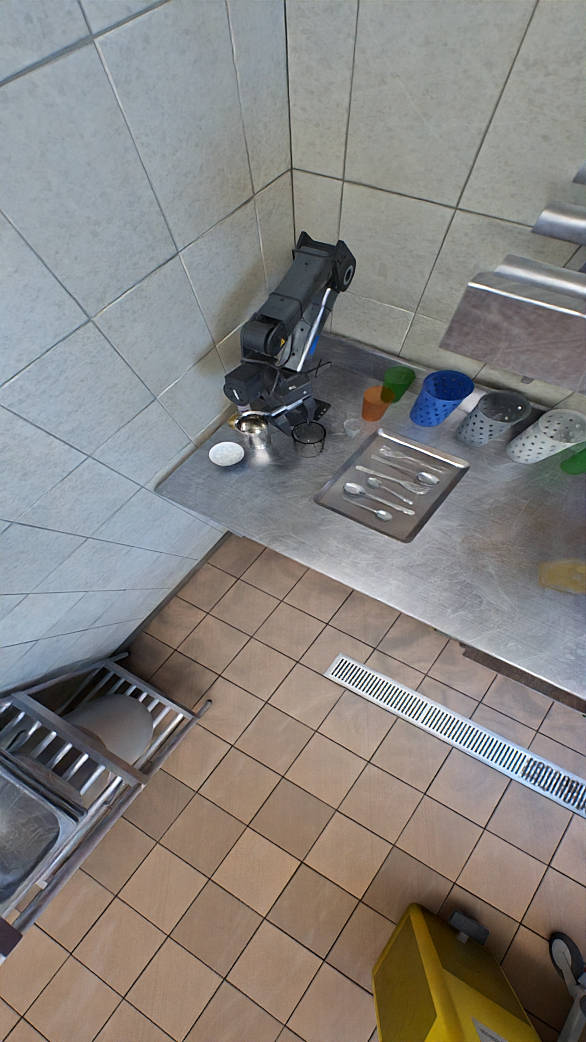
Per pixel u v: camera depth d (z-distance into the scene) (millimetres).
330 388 909
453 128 430
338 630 1513
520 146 418
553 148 408
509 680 1420
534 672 661
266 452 850
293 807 1303
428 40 376
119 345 518
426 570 736
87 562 837
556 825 1254
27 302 390
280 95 465
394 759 1343
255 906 1210
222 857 1260
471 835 1253
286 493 810
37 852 767
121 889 1242
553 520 762
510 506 778
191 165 433
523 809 1273
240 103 433
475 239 532
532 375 242
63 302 419
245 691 1445
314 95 462
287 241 660
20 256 358
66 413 522
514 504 779
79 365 489
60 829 731
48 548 690
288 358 690
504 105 394
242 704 1429
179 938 1190
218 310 634
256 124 465
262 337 555
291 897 1215
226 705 1430
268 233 609
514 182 451
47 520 638
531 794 1288
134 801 1329
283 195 580
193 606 1573
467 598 713
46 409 492
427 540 758
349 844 1259
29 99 295
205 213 490
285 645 1501
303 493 808
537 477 799
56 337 439
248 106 441
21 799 802
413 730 1373
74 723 1012
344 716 1399
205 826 1293
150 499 878
